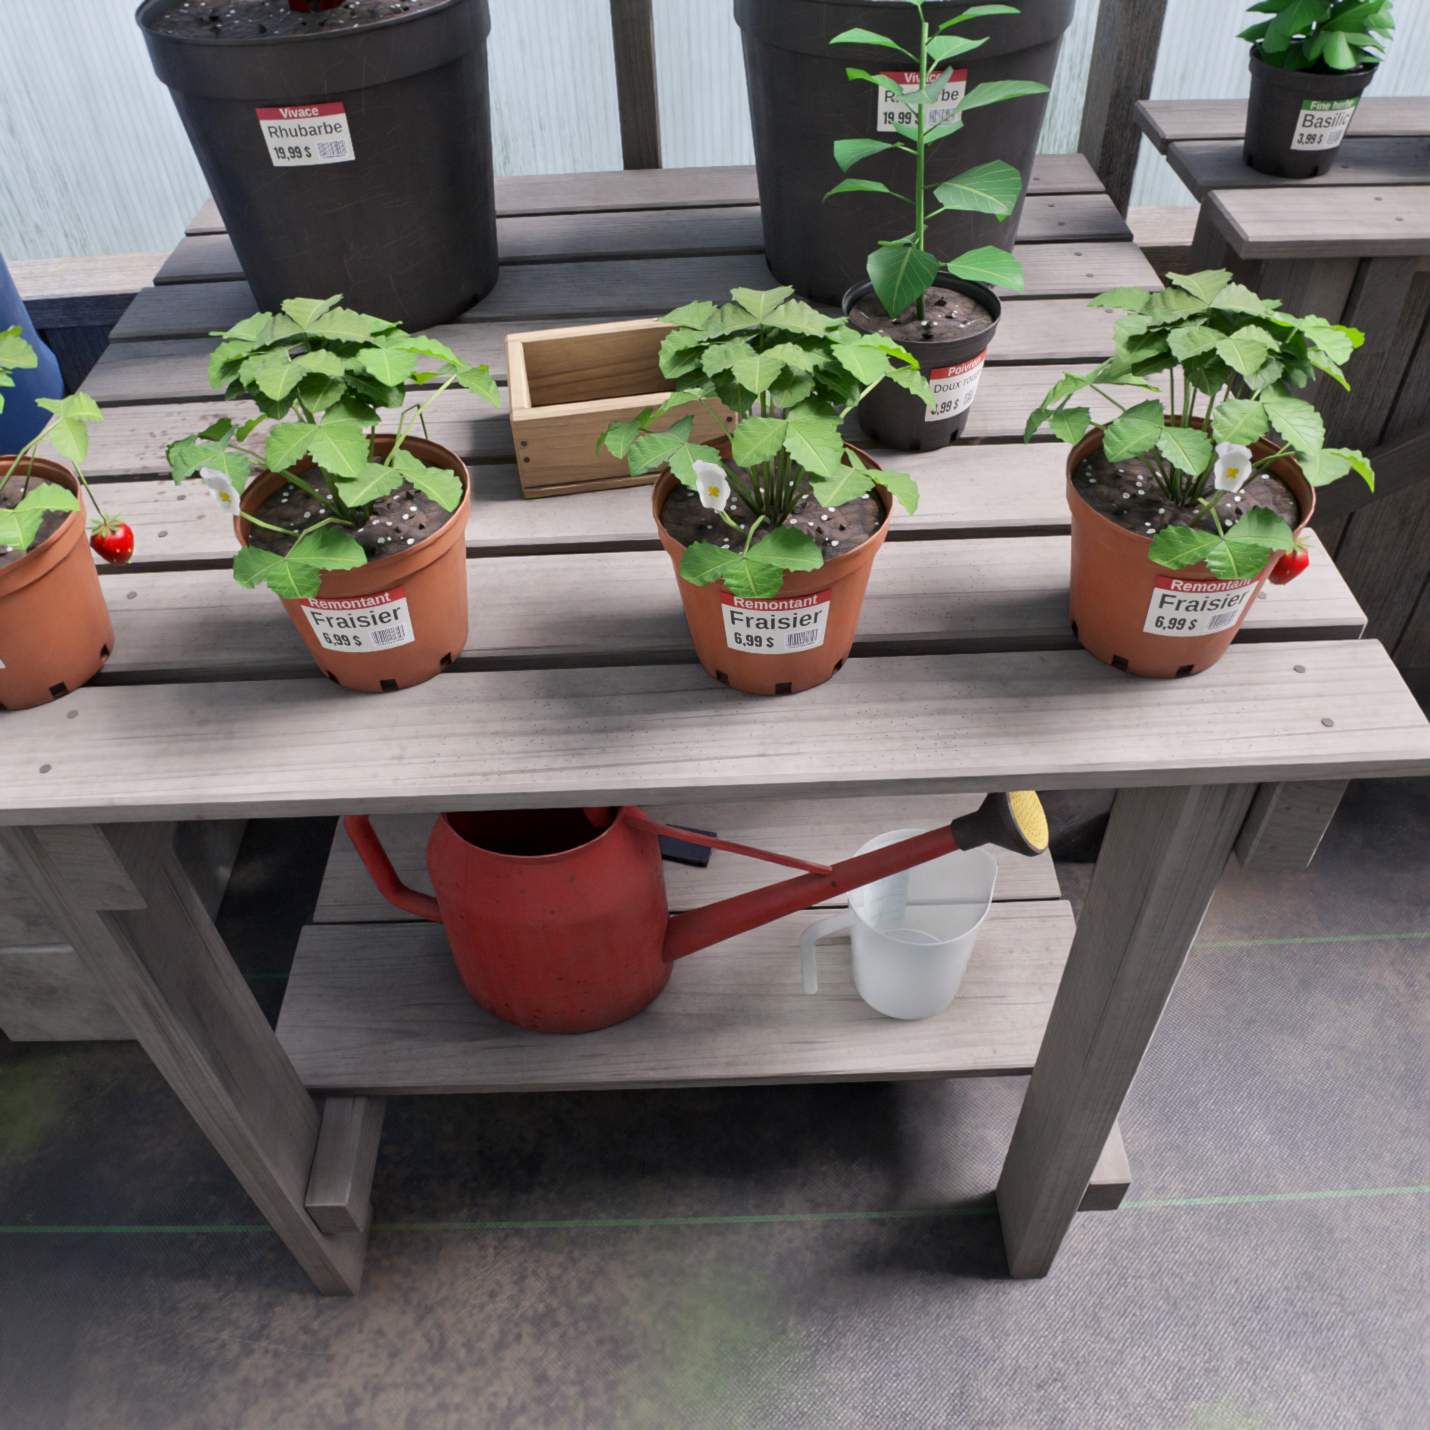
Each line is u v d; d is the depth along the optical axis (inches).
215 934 34.24
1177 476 22.92
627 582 28.10
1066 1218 40.97
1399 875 57.17
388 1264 46.18
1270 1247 45.21
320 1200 40.08
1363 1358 42.21
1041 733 24.19
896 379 23.43
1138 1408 41.50
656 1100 50.68
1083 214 41.65
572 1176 48.46
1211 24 47.16
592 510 30.19
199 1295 45.52
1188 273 47.43
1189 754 23.63
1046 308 36.82
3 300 40.11
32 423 41.09
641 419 23.72
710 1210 47.26
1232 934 55.27
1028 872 47.66
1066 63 48.23
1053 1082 37.85
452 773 24.05
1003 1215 45.78
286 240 34.54
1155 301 22.09
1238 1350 42.67
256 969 56.05
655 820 50.33
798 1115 49.95
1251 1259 44.93
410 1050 43.15
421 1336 44.24
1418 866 57.50
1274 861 26.43
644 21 42.41
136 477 32.64
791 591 22.55
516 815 44.59
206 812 24.12
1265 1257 44.95
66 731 25.34
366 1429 42.02
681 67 48.26
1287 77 36.35
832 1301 44.61
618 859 38.97
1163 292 22.10
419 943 46.42
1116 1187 39.75
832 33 31.02
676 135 50.15
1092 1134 36.57
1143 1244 45.55
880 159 33.25
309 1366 43.59
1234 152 40.28
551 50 47.73
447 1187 48.31
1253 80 37.74
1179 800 26.34
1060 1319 43.77
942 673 25.53
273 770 24.30
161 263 52.26
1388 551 61.31
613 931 39.93
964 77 31.51
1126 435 20.95
